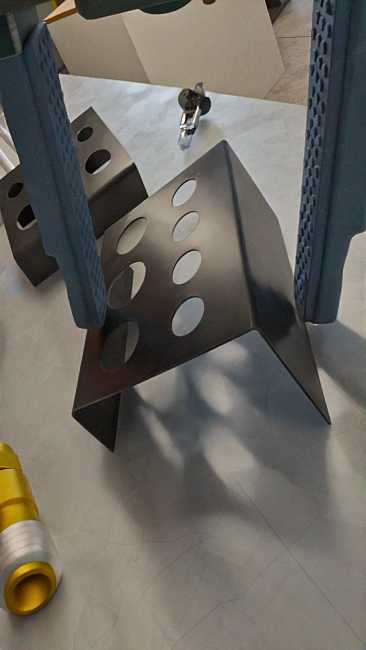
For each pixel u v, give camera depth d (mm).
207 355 164
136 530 133
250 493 120
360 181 103
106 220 265
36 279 273
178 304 139
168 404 160
